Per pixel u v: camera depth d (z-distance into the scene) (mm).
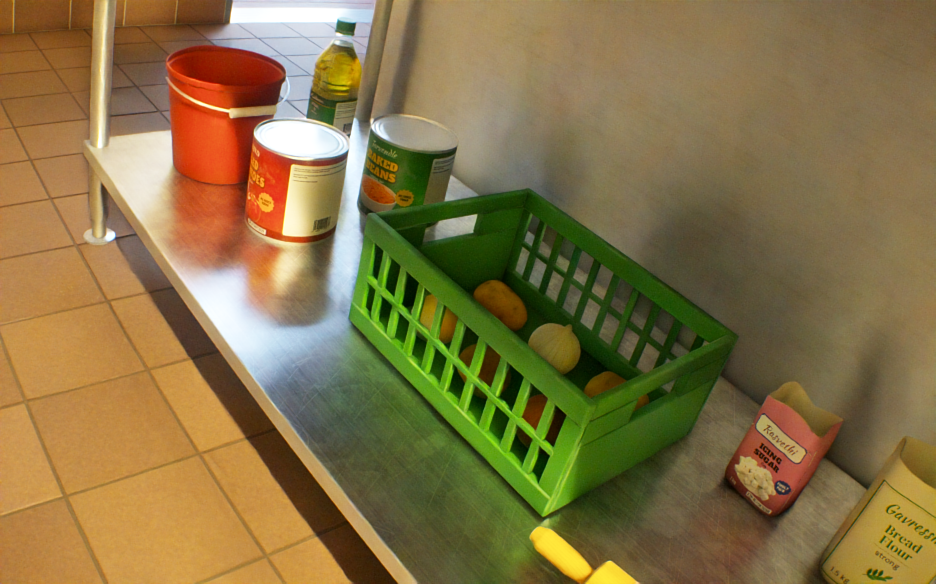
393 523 805
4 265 1316
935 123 888
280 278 1134
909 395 981
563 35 1323
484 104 1505
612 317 1260
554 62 1351
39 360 1144
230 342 987
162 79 2220
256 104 1265
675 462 991
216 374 1226
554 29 1335
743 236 1140
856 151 979
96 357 1185
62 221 1482
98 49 1248
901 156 932
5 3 2246
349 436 898
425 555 779
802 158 1042
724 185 1148
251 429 1145
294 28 2945
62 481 970
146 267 1419
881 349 1003
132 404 1123
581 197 1368
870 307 1006
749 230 1131
